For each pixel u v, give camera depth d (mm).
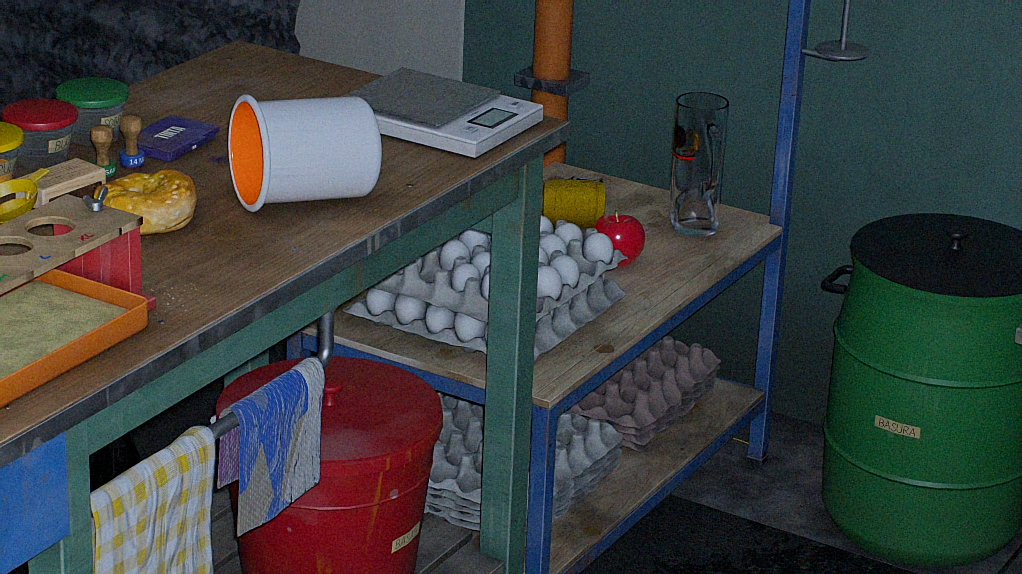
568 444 3373
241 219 2531
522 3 3940
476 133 2729
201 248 2457
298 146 2502
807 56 3696
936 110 3613
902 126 3652
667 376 3586
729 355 3965
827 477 3584
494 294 2916
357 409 2875
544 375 3111
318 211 2560
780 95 3745
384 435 2821
